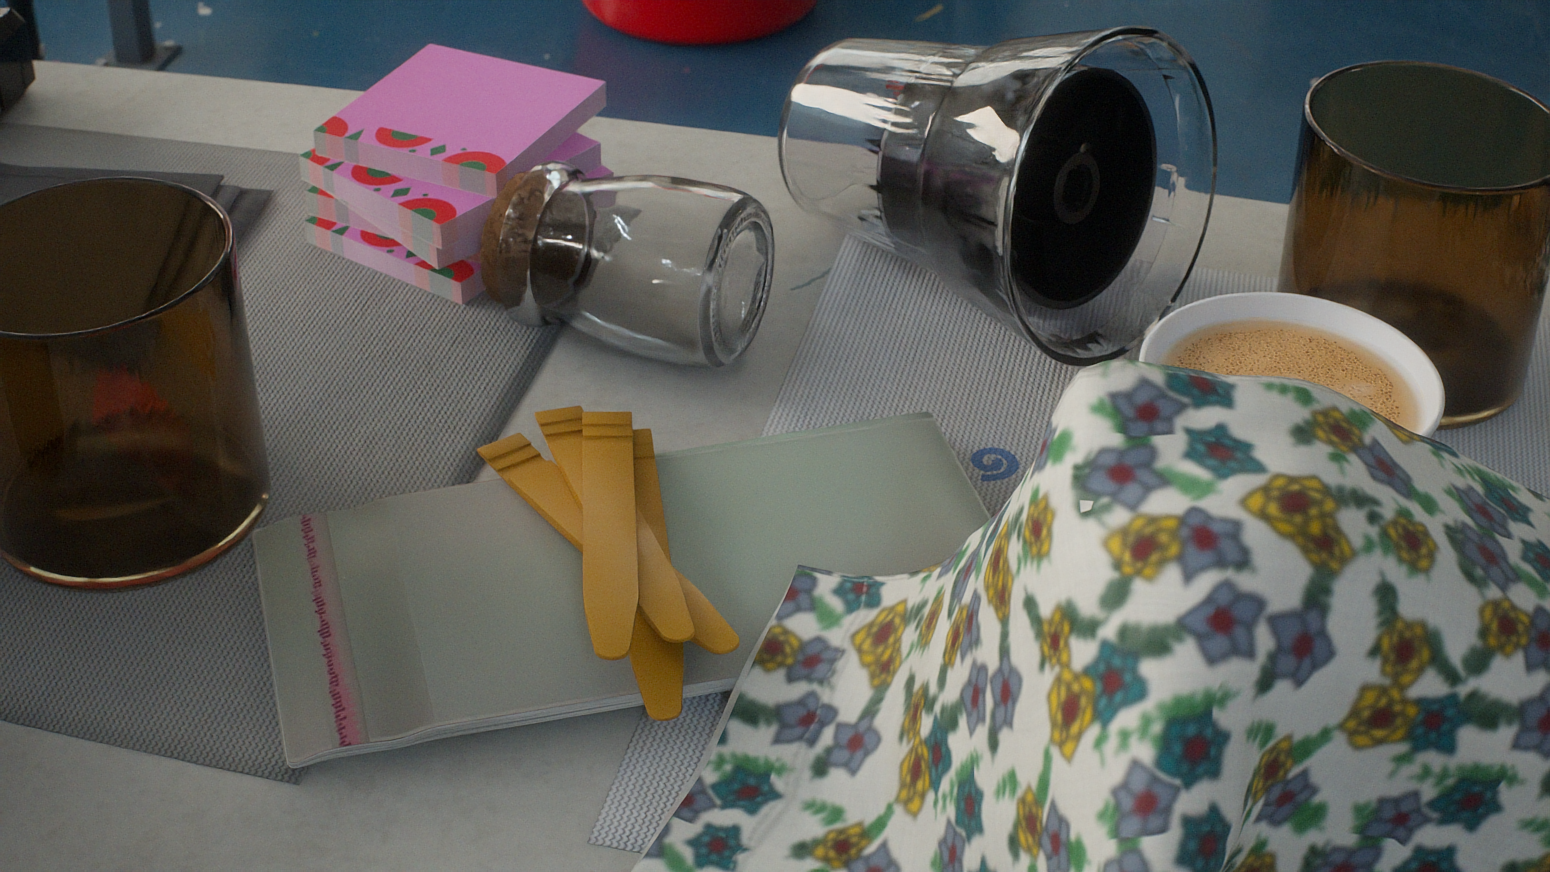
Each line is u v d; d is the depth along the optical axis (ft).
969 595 1.719
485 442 2.277
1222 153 8.451
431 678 1.928
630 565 1.979
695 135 2.824
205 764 1.889
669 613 1.933
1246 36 9.318
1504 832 1.584
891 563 2.062
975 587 1.704
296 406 2.326
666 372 2.387
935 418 2.320
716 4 8.942
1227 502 1.481
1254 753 1.478
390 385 2.359
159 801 1.853
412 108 2.548
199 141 2.813
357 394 2.345
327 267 2.554
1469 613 1.522
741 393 2.357
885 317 2.476
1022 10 9.473
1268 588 1.455
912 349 2.424
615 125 2.845
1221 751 1.443
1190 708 1.439
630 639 1.882
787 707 1.914
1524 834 1.584
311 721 1.894
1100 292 2.435
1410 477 1.583
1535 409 2.347
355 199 2.483
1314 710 1.499
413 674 1.934
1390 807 1.572
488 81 2.604
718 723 1.914
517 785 1.880
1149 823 1.434
